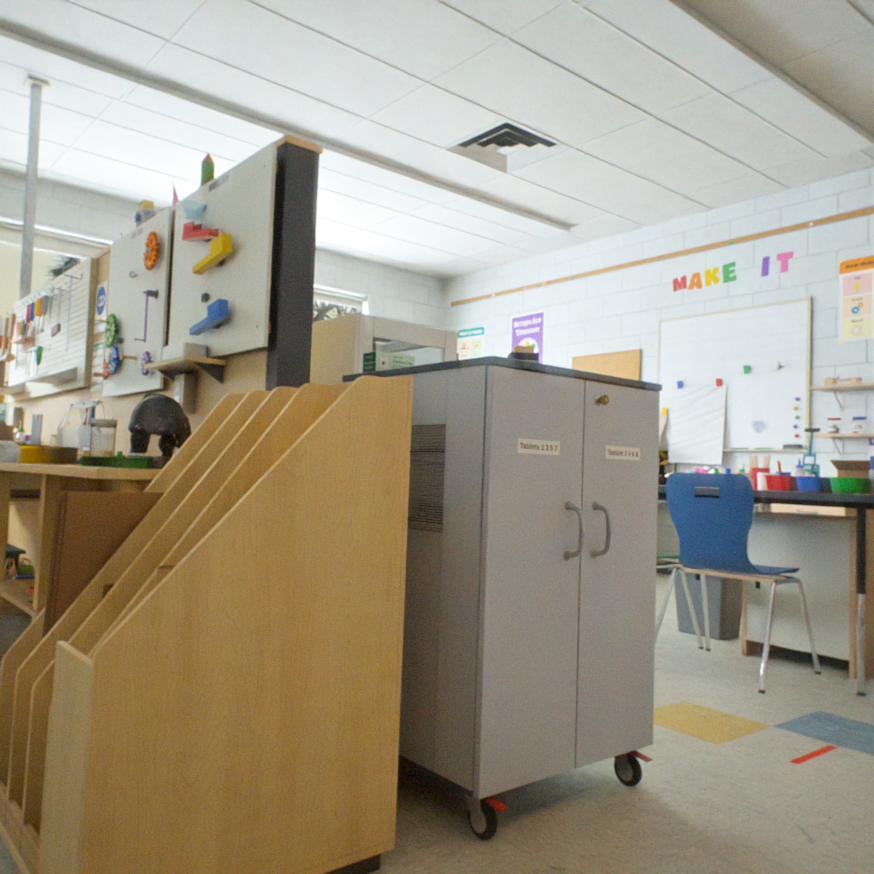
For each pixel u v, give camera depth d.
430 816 1.688
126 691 1.151
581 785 1.889
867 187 5.308
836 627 3.122
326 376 2.302
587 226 6.712
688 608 3.832
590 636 1.766
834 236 5.452
